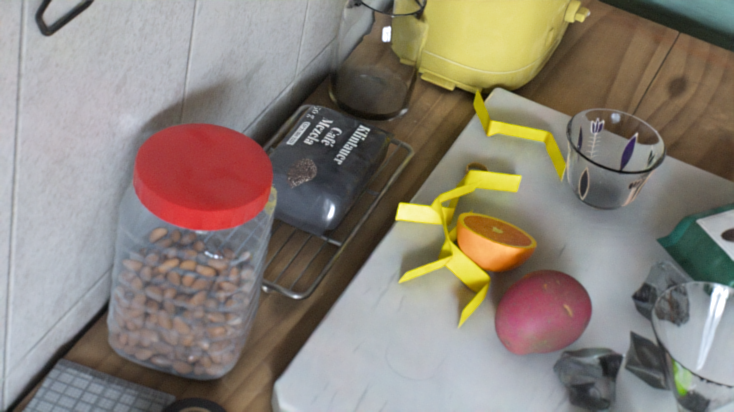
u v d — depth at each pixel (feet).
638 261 4.868
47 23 3.513
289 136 4.935
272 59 5.056
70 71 3.713
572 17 5.784
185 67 4.383
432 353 4.373
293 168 4.786
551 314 4.314
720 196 5.227
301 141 4.909
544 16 5.549
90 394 4.112
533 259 4.788
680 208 5.133
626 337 4.567
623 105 5.756
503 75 5.582
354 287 4.543
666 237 4.882
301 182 4.741
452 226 4.852
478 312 4.546
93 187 4.098
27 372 4.150
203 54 4.473
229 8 4.528
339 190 4.751
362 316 4.448
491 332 4.485
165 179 4.017
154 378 4.243
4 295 3.838
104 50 3.845
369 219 4.960
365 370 4.273
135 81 4.094
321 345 4.323
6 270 3.795
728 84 6.004
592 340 4.531
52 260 4.028
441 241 4.783
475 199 4.984
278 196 4.752
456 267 4.658
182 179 4.029
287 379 4.195
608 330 4.579
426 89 5.620
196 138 4.181
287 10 5.013
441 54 5.577
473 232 4.581
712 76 6.032
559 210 5.013
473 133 5.282
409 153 5.204
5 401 4.086
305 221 4.716
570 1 5.791
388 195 5.077
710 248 4.778
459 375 4.320
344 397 4.177
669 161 5.344
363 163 4.888
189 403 4.111
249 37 4.777
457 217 4.893
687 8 6.754
